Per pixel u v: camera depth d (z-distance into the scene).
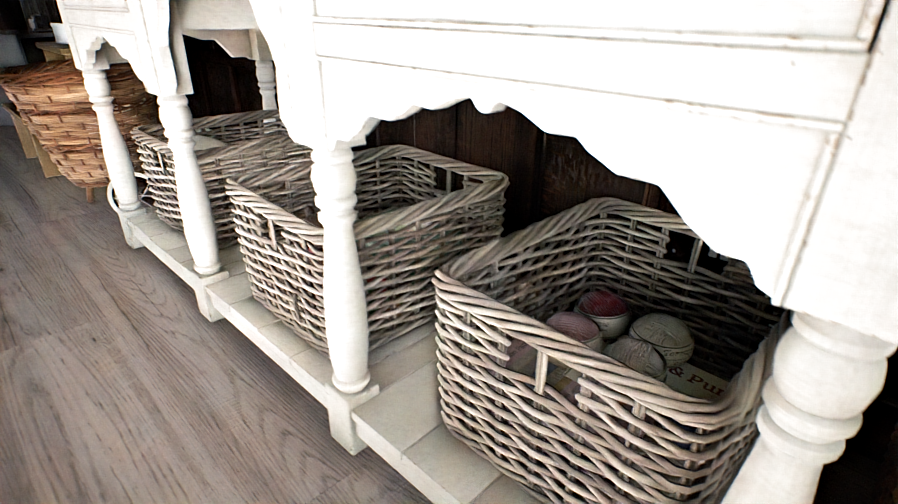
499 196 0.931
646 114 0.296
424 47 0.401
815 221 0.252
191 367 0.928
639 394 0.422
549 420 0.518
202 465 0.731
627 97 0.298
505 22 0.343
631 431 0.451
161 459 0.739
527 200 1.070
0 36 2.503
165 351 0.969
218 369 0.924
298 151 1.230
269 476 0.716
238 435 0.783
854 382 0.268
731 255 0.287
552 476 0.553
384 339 0.844
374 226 0.730
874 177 0.231
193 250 1.001
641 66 0.288
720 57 0.259
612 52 0.297
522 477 0.596
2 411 0.820
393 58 0.429
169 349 0.975
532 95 0.346
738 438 0.489
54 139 1.409
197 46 1.981
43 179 1.890
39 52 2.933
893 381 0.721
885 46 0.215
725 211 0.282
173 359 0.947
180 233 1.238
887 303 0.241
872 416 0.744
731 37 0.251
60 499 0.677
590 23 0.302
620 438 0.558
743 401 0.404
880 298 0.243
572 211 0.774
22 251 1.344
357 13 0.445
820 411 0.283
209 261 1.018
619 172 0.319
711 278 0.756
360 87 0.475
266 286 0.895
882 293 0.242
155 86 0.857
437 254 0.866
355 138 0.516
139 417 0.813
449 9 0.372
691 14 0.263
